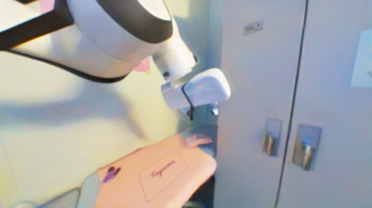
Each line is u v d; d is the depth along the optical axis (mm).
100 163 413
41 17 75
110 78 157
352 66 196
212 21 903
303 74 248
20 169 273
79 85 349
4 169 255
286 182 290
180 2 657
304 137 254
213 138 635
